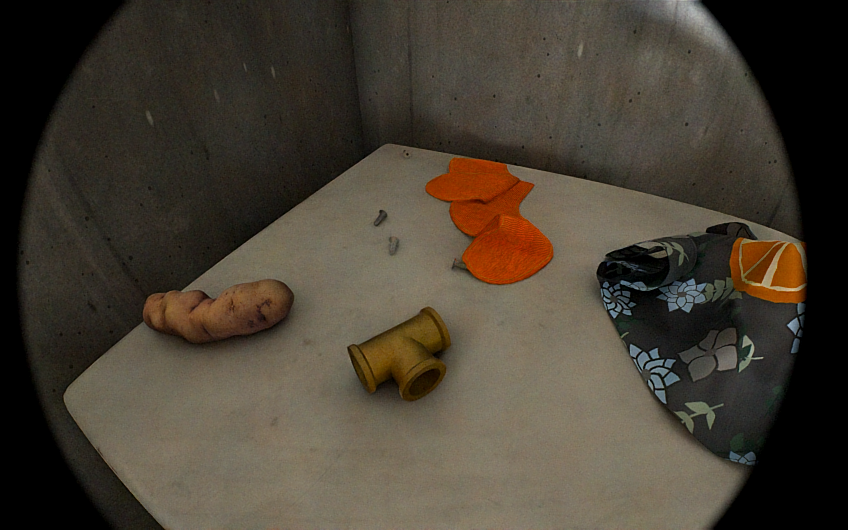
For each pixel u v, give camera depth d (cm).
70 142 27.4
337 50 56.0
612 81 44.4
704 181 45.7
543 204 42.5
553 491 18.9
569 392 23.7
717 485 17.7
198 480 19.7
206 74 37.9
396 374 22.7
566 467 19.9
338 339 28.0
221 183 44.7
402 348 23.1
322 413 23.2
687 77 39.4
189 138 38.8
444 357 26.3
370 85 62.4
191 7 33.2
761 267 20.6
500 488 19.3
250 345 27.8
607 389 23.6
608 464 19.8
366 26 55.7
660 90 42.0
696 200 47.8
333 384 24.9
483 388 24.3
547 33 44.6
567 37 43.7
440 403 23.5
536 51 46.7
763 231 37.3
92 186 30.7
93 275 33.1
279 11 43.6
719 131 41.0
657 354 24.2
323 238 38.7
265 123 48.1
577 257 34.6
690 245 27.3
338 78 58.5
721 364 19.8
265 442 21.7
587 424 21.8
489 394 23.9
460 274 33.3
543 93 49.8
